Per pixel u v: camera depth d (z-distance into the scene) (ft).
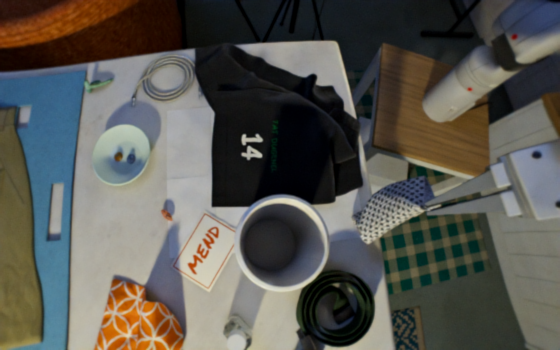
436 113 2.129
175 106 1.611
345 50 4.745
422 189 0.953
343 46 4.769
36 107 1.543
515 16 1.319
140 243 1.383
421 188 0.958
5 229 1.318
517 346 3.499
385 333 1.314
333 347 1.287
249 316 1.314
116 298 1.264
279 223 1.390
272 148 1.514
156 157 1.518
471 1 5.209
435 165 2.163
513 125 3.422
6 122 1.492
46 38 1.886
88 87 1.569
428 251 3.824
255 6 4.936
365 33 4.896
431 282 3.696
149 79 1.641
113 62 1.682
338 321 1.310
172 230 1.412
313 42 1.798
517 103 4.521
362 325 1.249
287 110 1.517
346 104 1.672
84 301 1.278
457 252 3.837
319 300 1.256
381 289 1.379
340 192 1.503
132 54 2.645
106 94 1.614
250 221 1.009
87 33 2.070
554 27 1.230
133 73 1.664
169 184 1.479
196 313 1.303
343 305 1.322
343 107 1.623
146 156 1.451
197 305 1.315
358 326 1.226
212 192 1.466
